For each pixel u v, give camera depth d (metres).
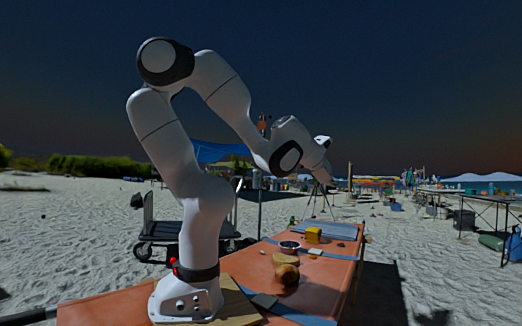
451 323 0.543
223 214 0.361
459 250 1.379
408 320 0.682
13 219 1.216
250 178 11.238
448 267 1.118
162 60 0.267
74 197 3.247
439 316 0.626
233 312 0.379
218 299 0.395
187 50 0.310
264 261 0.754
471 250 1.292
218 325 0.325
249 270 0.663
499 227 1.706
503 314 0.432
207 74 0.356
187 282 0.361
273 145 0.479
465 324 0.496
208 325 0.320
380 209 4.825
